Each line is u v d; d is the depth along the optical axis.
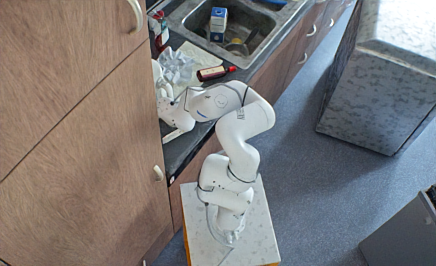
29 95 0.690
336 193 2.589
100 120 0.955
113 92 0.940
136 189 1.401
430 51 1.963
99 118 0.946
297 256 2.365
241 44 2.061
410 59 1.993
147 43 0.953
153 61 1.544
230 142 1.042
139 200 1.486
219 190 1.261
